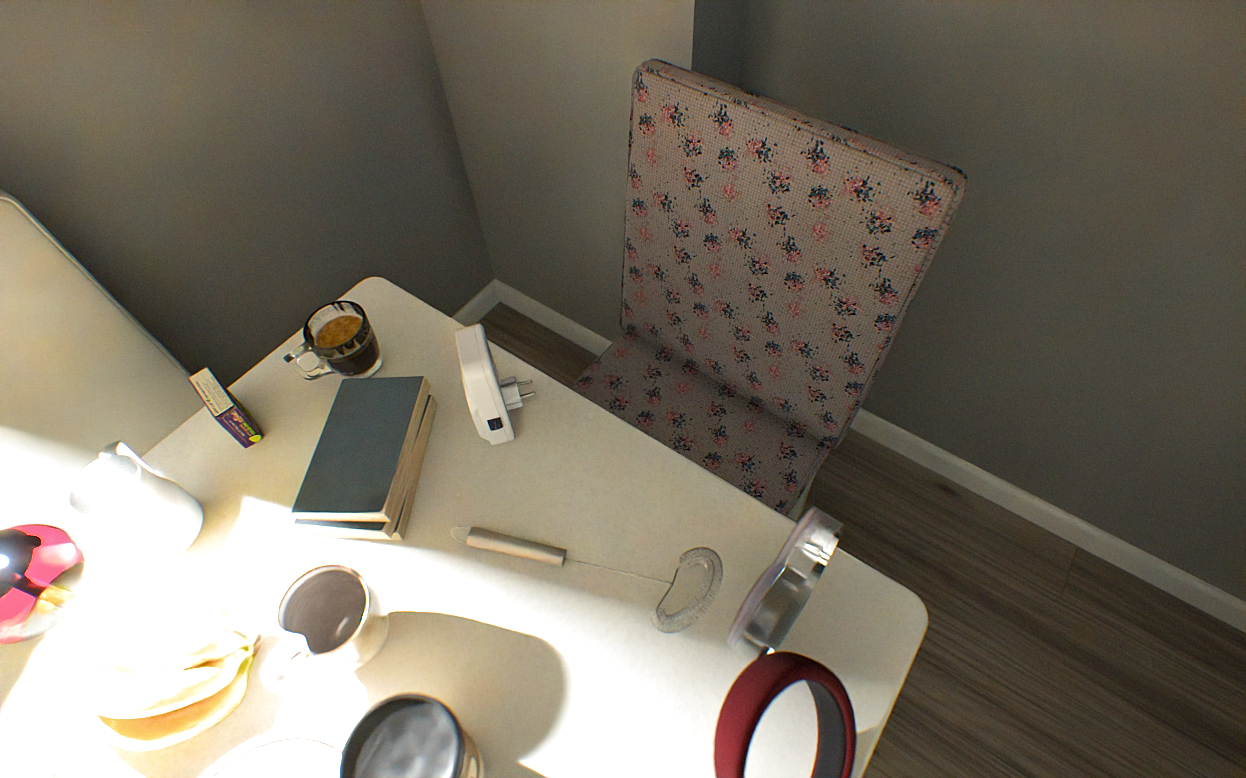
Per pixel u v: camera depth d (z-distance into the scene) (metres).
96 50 0.899
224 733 0.619
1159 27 0.787
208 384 0.779
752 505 0.740
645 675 0.638
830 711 0.573
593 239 1.495
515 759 0.598
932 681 1.312
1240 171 0.835
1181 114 0.832
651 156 0.989
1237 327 0.965
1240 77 0.773
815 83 1.105
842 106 1.105
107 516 0.628
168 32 0.960
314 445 0.808
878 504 1.544
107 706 0.573
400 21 1.272
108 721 0.595
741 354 1.117
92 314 0.928
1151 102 0.843
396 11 1.255
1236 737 1.231
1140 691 1.285
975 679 1.311
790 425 1.147
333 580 0.633
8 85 0.839
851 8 0.986
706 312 1.110
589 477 0.768
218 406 0.760
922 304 1.288
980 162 1.029
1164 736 1.237
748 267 0.992
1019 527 1.496
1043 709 1.274
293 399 0.851
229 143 1.110
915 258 0.820
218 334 1.262
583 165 1.338
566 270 1.658
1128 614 1.373
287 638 0.575
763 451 1.115
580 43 1.119
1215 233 0.900
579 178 1.374
